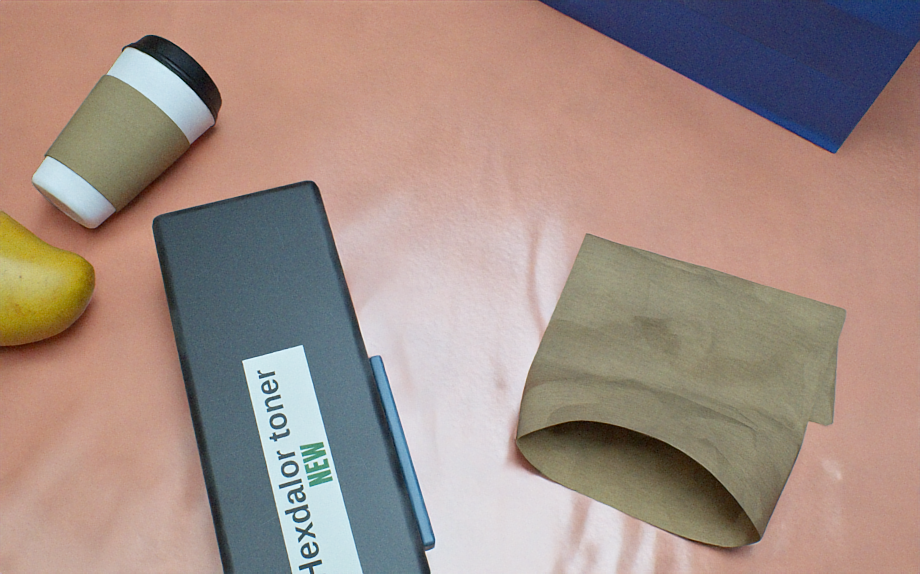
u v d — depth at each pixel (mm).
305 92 630
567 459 536
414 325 566
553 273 584
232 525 458
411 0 665
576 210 602
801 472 540
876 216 610
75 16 647
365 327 564
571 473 533
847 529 528
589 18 653
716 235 599
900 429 552
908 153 630
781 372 554
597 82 643
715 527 520
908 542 526
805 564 519
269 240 520
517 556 514
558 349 561
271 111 623
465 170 611
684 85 645
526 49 652
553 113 631
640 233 598
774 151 626
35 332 522
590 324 559
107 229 583
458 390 551
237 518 459
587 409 503
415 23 657
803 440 547
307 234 522
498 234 593
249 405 482
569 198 606
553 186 609
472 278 580
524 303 575
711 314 557
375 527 460
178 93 559
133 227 585
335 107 626
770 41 585
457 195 603
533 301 576
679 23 613
